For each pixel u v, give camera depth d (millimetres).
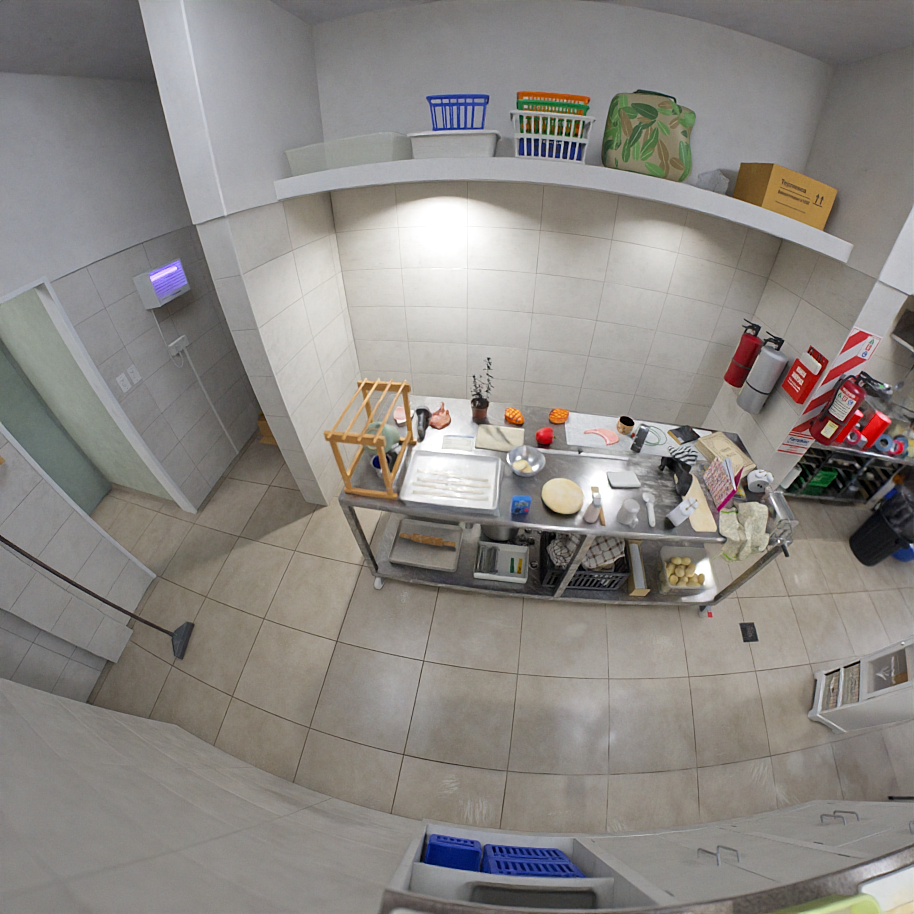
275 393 1747
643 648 1665
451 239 1927
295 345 1804
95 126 890
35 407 1681
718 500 1314
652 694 1468
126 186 1226
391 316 2376
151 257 1593
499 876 631
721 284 1740
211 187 966
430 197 1749
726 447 1524
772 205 1048
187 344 2068
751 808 918
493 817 1101
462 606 1923
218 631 1719
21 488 1003
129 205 1296
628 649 1673
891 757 822
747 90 915
